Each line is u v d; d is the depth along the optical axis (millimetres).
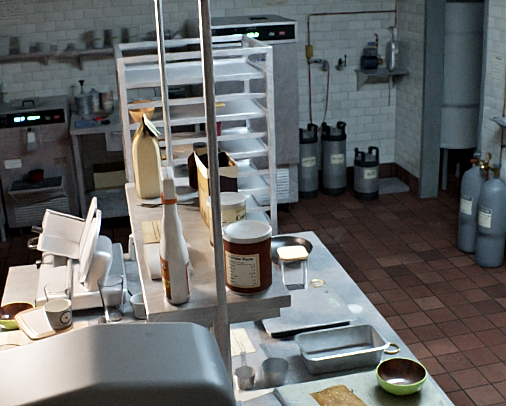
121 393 921
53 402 912
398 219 5592
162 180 1364
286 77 5289
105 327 1069
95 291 2418
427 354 3722
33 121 5190
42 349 1038
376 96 6276
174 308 1419
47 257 2706
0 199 5307
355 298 2478
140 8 5575
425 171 5956
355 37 6051
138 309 2373
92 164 5909
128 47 3245
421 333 3931
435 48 5606
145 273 1579
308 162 6004
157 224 1859
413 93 5949
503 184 4519
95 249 2412
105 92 5586
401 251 5006
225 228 1470
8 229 5703
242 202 1653
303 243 2844
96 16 5519
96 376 941
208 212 1683
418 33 5708
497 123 4472
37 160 5294
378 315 2356
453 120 5943
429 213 5689
